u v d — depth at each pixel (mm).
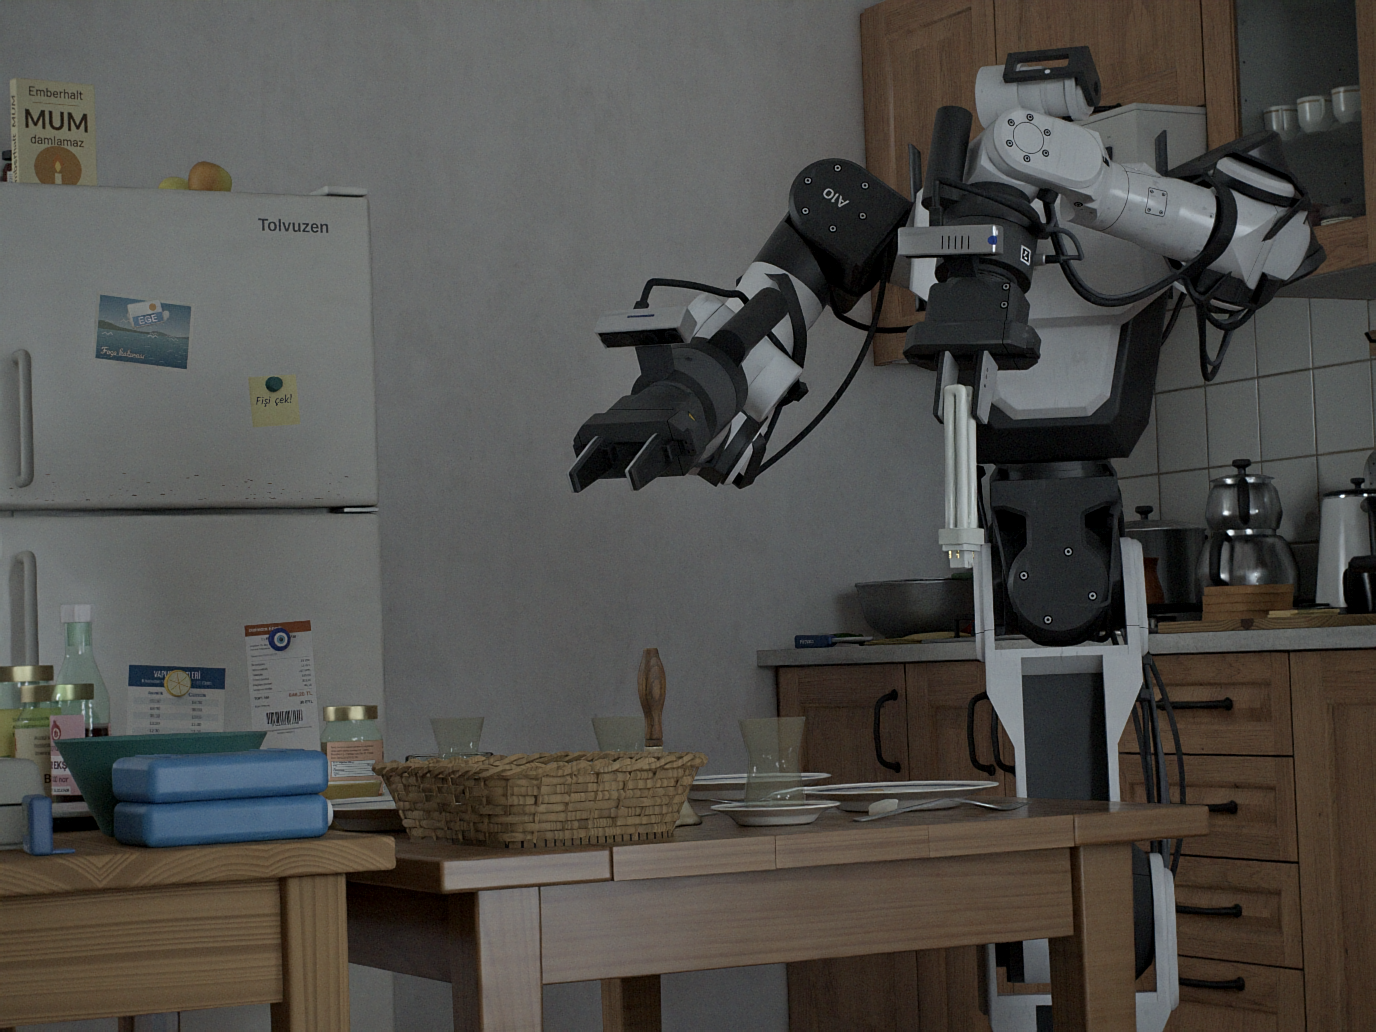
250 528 4427
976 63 5439
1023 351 2610
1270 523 4983
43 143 4539
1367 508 4663
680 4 5655
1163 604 4779
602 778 2414
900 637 5483
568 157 5524
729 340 2680
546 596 5448
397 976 5267
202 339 4409
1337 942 4203
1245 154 2793
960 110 2692
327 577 4479
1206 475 5372
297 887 2279
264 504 4443
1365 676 4141
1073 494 3032
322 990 2284
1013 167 2652
